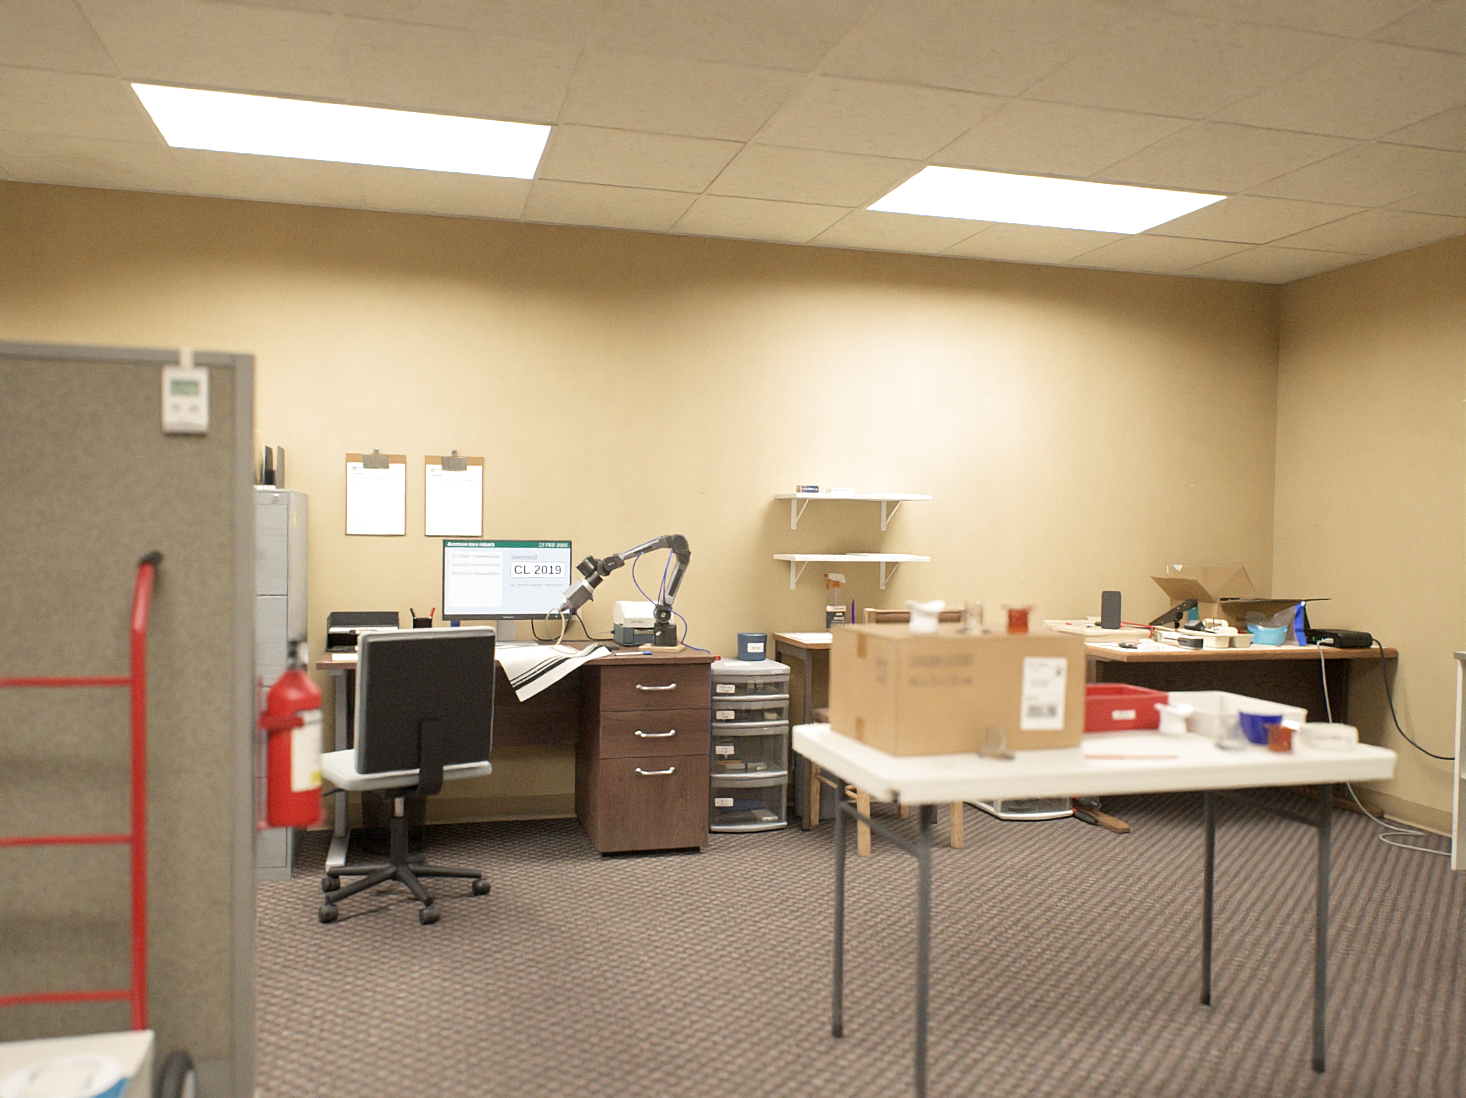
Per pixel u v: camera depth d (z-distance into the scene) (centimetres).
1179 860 440.3
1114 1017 296.9
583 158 397.1
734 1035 283.2
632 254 492.2
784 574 514.5
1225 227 474.5
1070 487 550.2
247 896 238.6
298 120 361.3
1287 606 535.5
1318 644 498.9
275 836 398.7
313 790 240.8
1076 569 552.5
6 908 227.3
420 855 402.3
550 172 413.3
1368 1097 256.5
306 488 461.4
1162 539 564.2
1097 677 496.2
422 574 474.1
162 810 234.0
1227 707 308.6
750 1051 274.7
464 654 360.2
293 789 237.9
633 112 351.3
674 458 499.9
